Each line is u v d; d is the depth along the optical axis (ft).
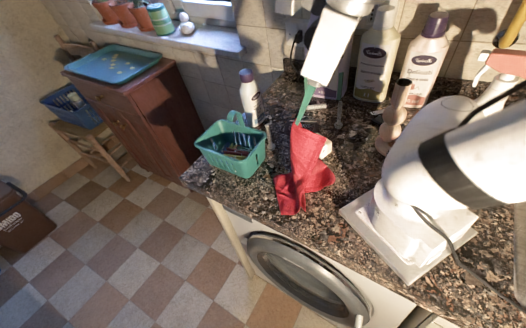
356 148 2.301
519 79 2.321
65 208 6.200
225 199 2.106
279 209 1.970
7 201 4.969
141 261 5.034
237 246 3.653
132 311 4.467
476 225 1.722
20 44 5.473
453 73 2.515
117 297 4.657
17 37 5.413
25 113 5.827
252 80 2.371
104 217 5.867
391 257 1.596
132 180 6.533
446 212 1.491
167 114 4.769
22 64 5.574
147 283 4.737
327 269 2.380
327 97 2.838
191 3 4.061
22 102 5.738
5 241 5.171
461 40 2.328
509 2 2.045
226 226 3.218
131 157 6.424
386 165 1.012
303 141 1.604
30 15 5.477
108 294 4.716
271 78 3.680
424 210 1.423
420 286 1.523
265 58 3.500
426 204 0.936
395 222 1.483
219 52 3.634
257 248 2.825
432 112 1.084
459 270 1.558
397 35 2.264
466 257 1.601
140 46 4.833
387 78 2.499
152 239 5.318
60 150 6.546
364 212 1.797
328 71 1.161
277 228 1.939
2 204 4.926
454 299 1.468
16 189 5.180
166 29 4.088
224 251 4.922
